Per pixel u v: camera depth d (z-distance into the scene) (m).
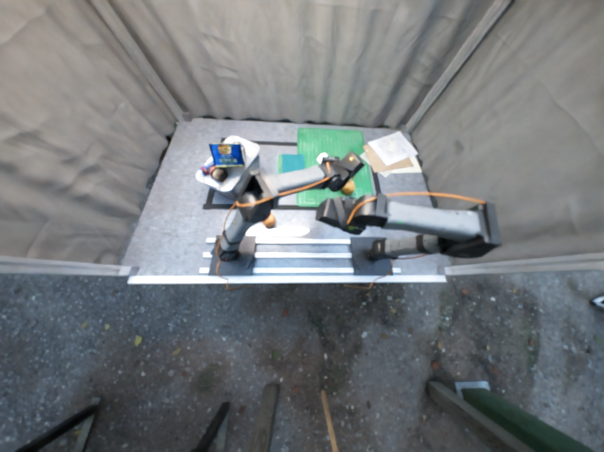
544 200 0.485
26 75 0.432
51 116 0.486
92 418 1.071
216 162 0.601
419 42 0.686
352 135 1.015
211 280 0.668
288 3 0.585
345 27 0.649
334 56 0.737
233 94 0.874
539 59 0.497
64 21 0.505
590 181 0.407
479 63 0.654
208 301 1.374
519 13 0.534
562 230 0.453
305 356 1.278
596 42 0.398
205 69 0.775
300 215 0.796
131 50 0.670
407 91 0.873
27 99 0.441
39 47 0.451
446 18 0.625
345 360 1.286
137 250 0.689
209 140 0.930
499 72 0.593
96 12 0.573
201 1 0.580
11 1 0.406
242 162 0.629
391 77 0.796
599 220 0.394
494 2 0.564
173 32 0.649
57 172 0.493
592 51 0.404
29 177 0.438
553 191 0.466
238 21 0.624
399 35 0.661
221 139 0.937
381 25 0.643
